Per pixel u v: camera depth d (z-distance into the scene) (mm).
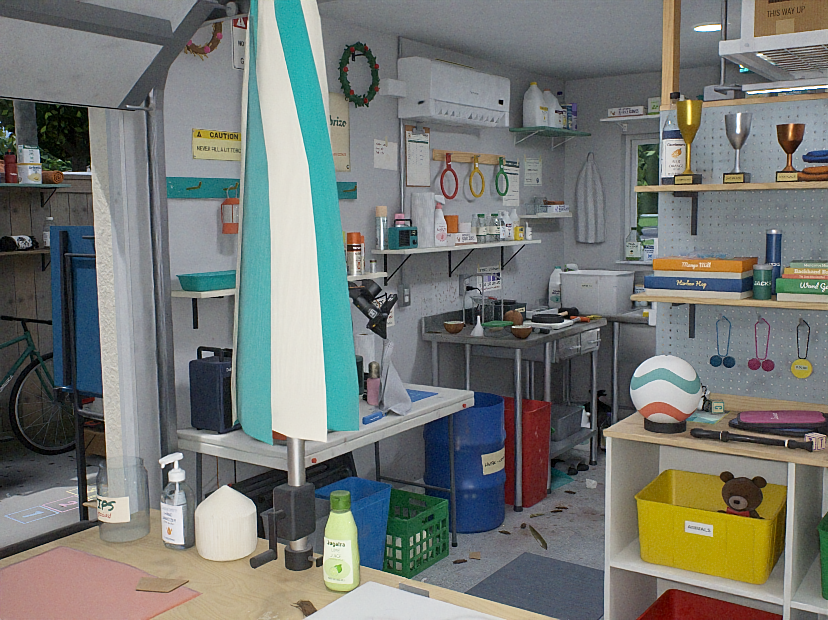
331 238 1510
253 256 1482
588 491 4899
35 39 2602
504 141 5467
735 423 2662
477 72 4754
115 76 2934
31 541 1784
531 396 5793
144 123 3233
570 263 6246
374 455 4516
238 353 1535
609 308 5512
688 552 2609
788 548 2404
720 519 2540
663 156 2856
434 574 3812
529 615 1411
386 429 3476
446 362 5043
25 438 5592
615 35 4535
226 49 3543
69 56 2738
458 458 4239
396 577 1563
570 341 4931
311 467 4000
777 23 2455
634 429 2659
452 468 4063
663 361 2601
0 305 5759
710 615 2937
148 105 3184
